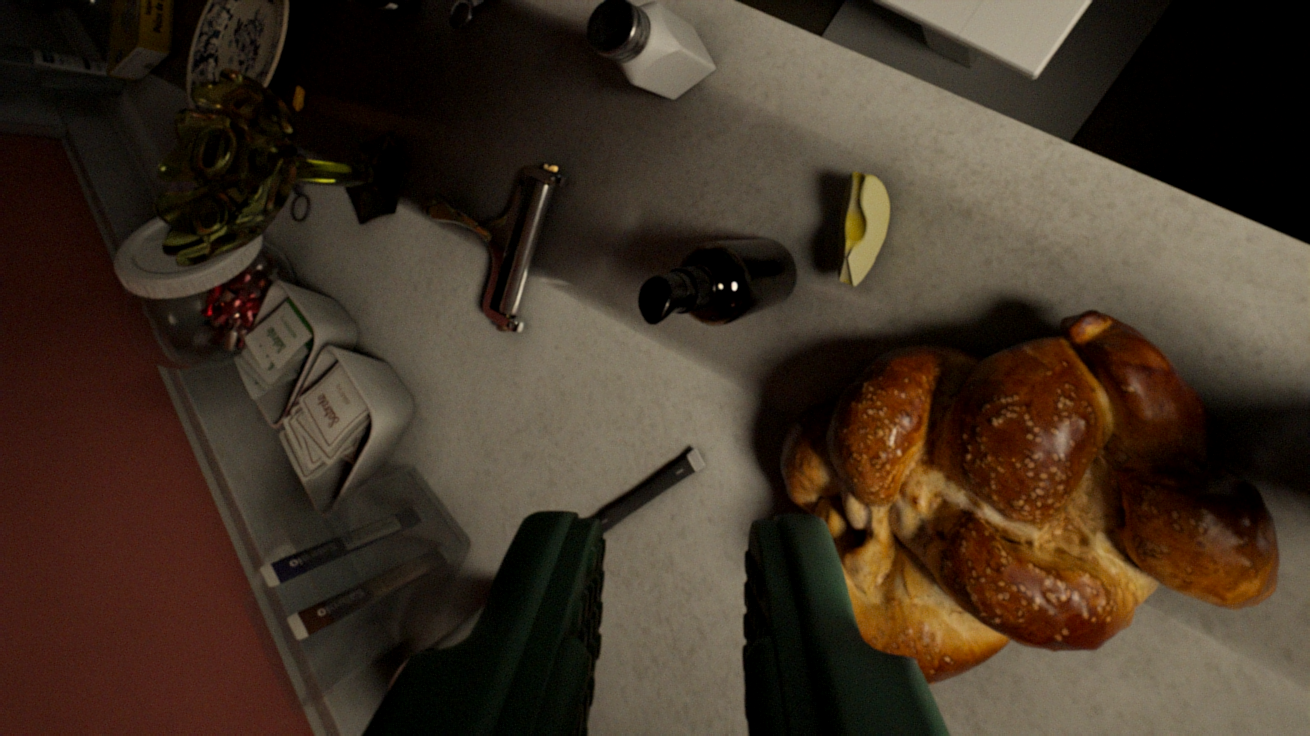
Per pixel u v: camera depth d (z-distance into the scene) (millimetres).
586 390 418
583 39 483
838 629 56
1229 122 952
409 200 550
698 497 365
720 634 343
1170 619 255
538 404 436
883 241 341
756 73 401
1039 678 272
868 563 269
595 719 369
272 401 514
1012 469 233
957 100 336
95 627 392
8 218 670
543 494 419
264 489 512
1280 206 905
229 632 423
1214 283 268
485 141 516
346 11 664
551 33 502
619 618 374
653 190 423
